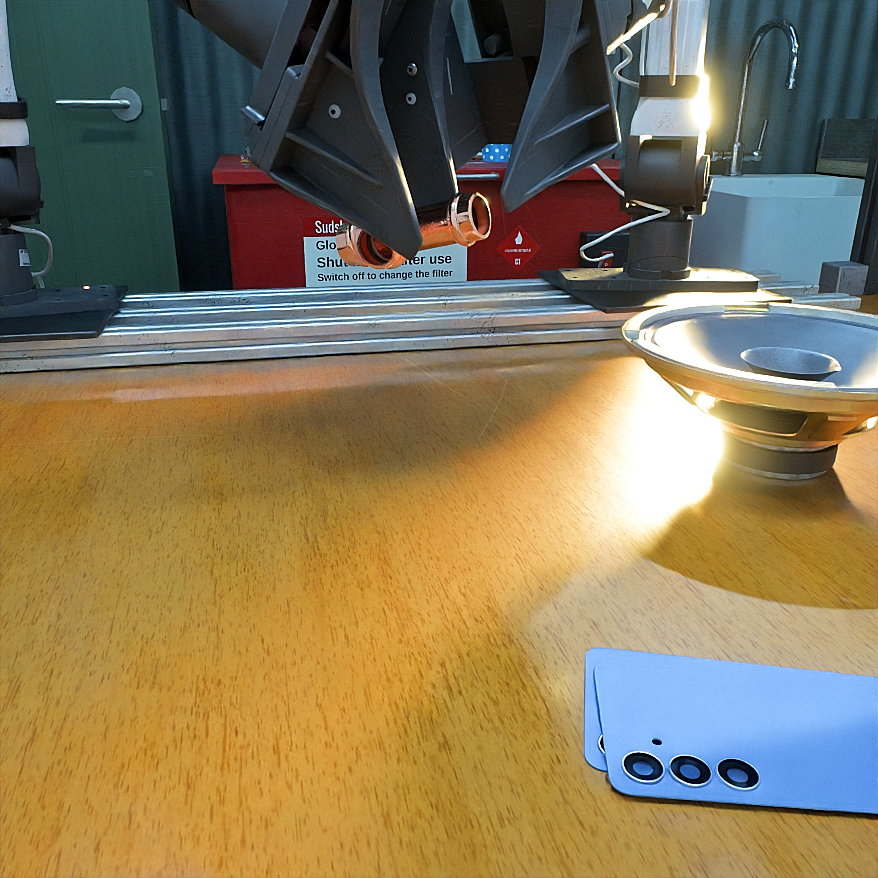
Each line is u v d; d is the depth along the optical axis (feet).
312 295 2.768
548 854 0.791
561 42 1.323
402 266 4.911
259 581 1.249
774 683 1.020
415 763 0.902
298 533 1.392
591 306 2.594
